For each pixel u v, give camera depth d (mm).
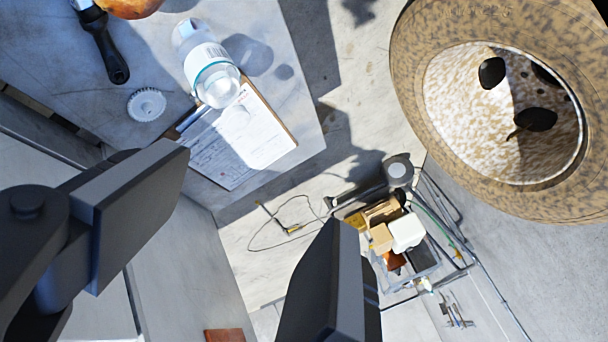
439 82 1065
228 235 2513
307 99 602
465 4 701
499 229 1665
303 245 3368
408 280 3091
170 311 528
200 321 602
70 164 481
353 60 1177
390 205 2190
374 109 1520
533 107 1068
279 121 641
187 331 545
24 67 380
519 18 620
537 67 981
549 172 844
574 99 652
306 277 64
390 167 2039
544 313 1600
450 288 3088
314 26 991
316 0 901
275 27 434
